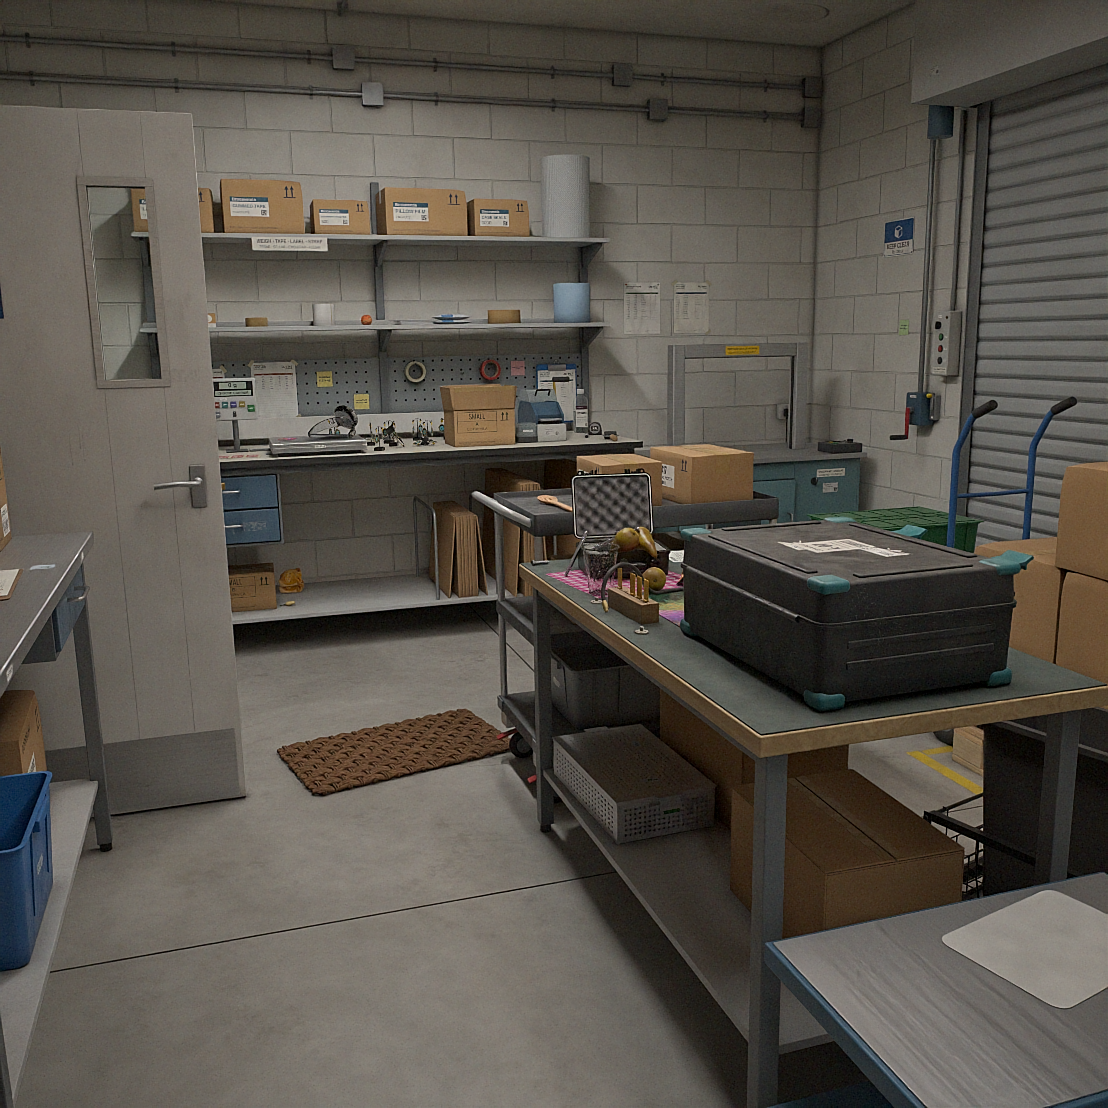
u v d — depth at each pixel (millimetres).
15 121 2796
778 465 5461
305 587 5376
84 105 4811
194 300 3014
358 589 5313
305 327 4956
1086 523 2925
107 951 2499
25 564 2455
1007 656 1851
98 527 3048
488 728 3838
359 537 5573
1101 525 2871
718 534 2143
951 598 1779
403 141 5269
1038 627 3146
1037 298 4397
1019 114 4405
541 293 5629
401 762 3547
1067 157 4188
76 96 4794
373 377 5390
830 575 1738
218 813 3229
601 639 2438
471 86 5320
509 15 5187
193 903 2709
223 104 4987
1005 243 4550
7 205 2826
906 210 5270
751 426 6161
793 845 2036
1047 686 1852
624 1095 1995
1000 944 1663
